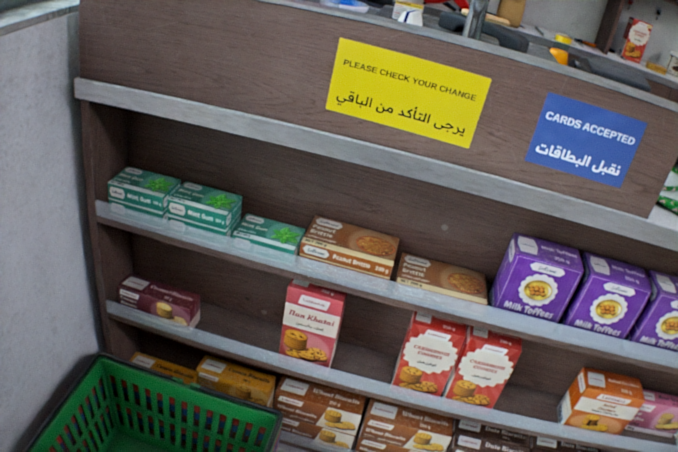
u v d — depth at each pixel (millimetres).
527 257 834
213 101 777
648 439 1028
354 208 964
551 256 845
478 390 998
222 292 1128
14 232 777
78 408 996
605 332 876
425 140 749
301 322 986
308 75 732
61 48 772
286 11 691
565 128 700
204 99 778
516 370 1090
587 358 1041
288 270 915
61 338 990
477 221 932
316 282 916
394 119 742
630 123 677
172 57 752
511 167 745
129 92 787
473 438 1126
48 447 892
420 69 699
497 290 898
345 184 943
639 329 860
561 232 911
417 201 934
